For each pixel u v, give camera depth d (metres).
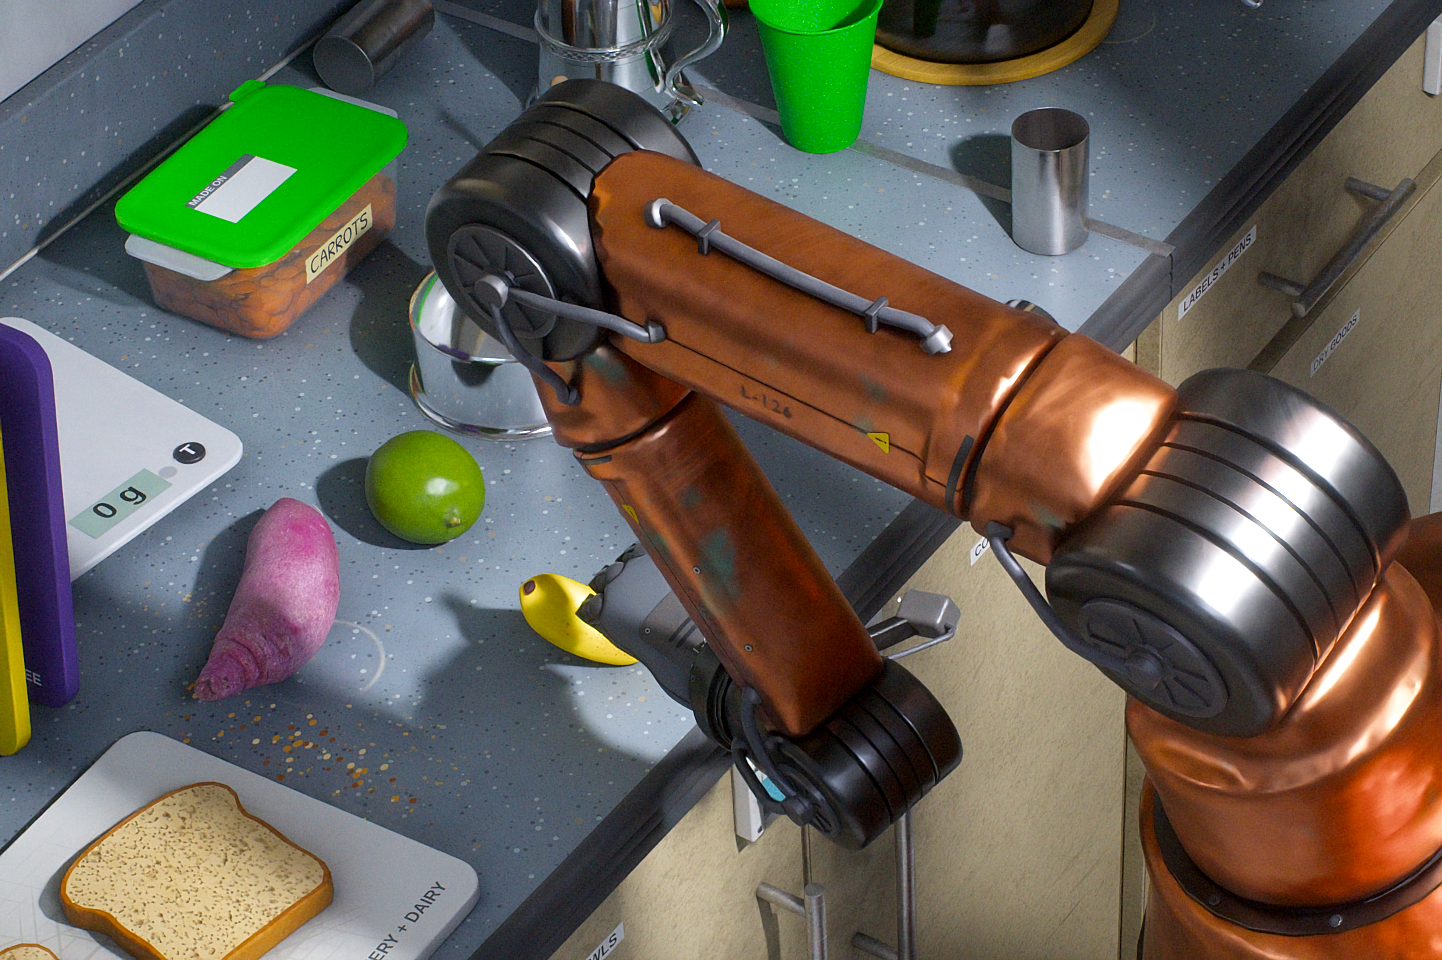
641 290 1.515
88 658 2.008
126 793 1.909
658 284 1.509
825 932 2.109
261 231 2.183
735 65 2.426
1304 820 1.470
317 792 1.918
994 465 1.436
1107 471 1.422
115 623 2.030
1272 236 2.452
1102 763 2.513
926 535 2.078
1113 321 2.200
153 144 2.372
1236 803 1.469
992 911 2.435
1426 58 2.584
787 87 2.305
